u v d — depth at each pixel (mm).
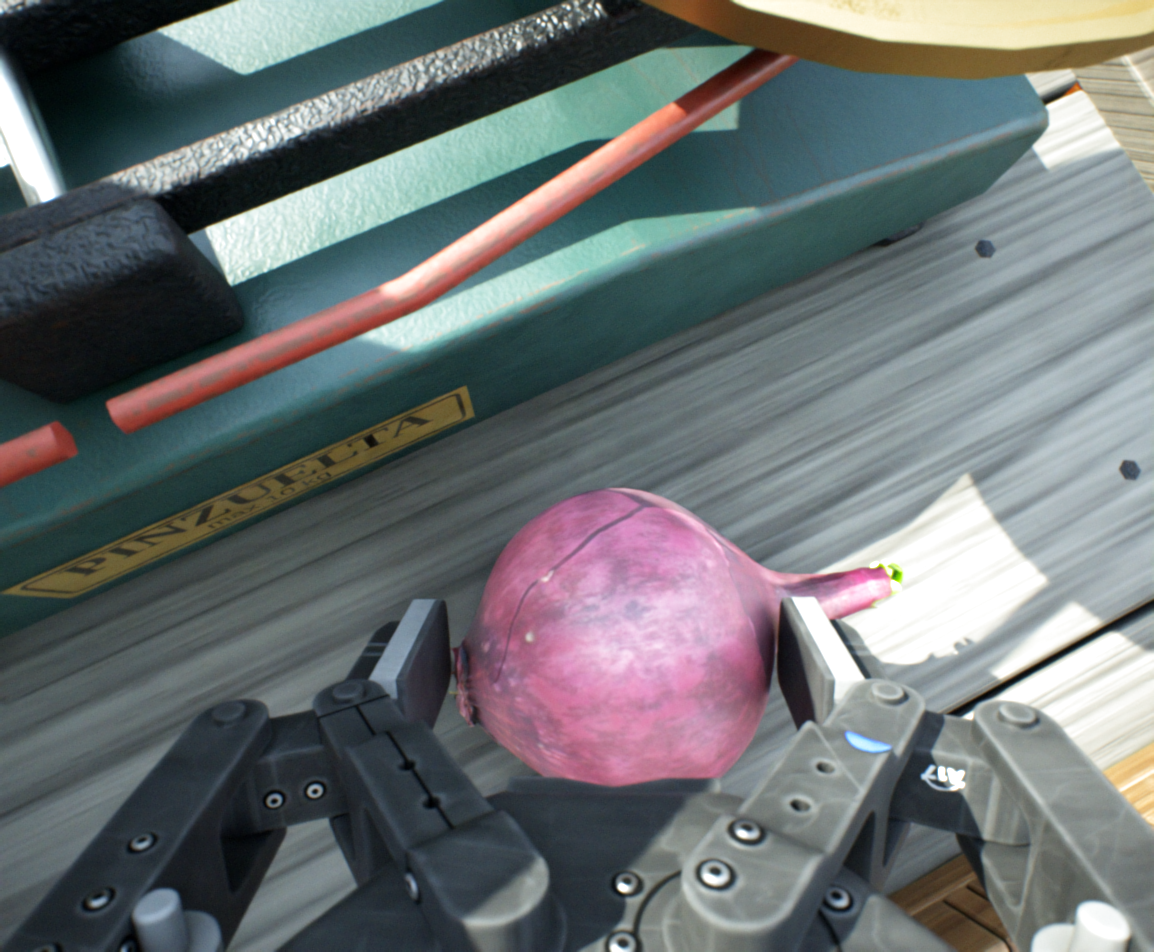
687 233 164
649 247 161
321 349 114
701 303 204
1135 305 247
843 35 97
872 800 101
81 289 119
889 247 246
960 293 244
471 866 84
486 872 83
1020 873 115
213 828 108
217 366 110
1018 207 251
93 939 85
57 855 201
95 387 145
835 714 123
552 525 169
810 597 167
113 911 89
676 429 231
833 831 91
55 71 161
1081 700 221
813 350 238
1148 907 85
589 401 232
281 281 155
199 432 148
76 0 138
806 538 227
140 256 120
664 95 172
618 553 156
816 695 141
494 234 116
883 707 124
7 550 146
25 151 134
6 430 146
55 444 107
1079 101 260
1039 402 239
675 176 166
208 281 134
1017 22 102
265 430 151
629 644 147
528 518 224
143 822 103
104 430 147
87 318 126
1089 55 102
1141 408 240
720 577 160
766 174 172
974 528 230
